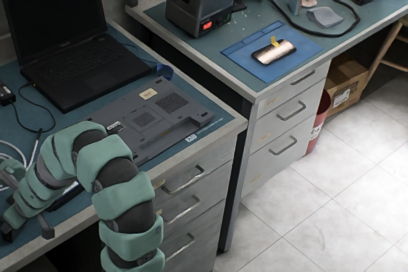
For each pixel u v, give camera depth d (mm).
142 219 1349
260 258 3011
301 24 2692
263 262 2998
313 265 3013
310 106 2859
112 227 1359
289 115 2693
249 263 2988
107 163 1351
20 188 1648
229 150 2403
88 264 2435
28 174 1578
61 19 2379
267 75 2458
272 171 2951
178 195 2328
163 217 2340
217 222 2652
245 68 2472
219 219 2650
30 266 2397
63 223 1955
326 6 2792
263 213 3183
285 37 2620
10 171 1739
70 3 2383
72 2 2386
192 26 2528
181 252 2579
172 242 2485
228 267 2963
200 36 2554
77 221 1964
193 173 2317
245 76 2447
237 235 3083
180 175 2265
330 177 3376
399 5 2848
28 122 2207
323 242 3103
